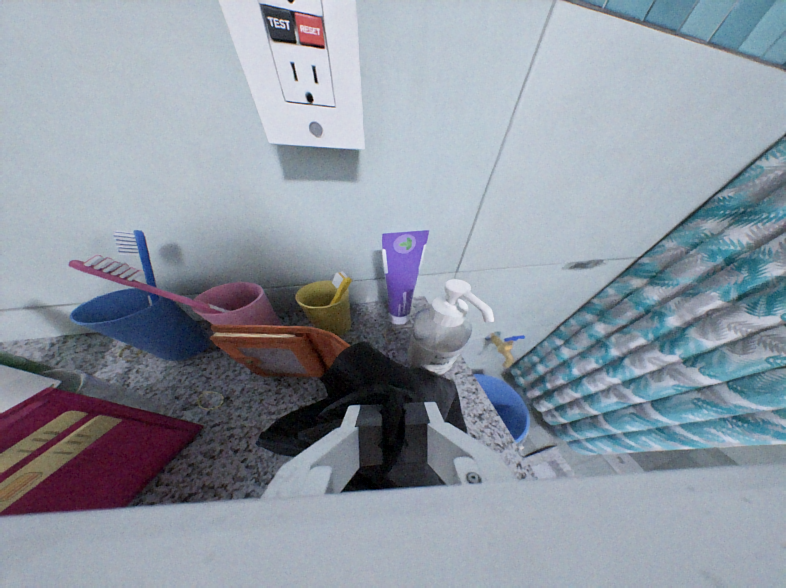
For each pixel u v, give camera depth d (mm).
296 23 115
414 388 144
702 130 269
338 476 61
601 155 262
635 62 196
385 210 250
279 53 122
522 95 196
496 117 204
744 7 184
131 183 177
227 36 134
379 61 158
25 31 118
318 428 116
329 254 279
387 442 75
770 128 293
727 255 363
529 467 193
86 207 182
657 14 174
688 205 382
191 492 166
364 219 252
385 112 182
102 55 129
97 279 231
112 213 190
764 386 351
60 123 145
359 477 126
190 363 255
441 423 71
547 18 163
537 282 463
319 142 158
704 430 432
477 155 227
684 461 842
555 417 779
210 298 230
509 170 248
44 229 187
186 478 172
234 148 176
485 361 843
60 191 171
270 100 136
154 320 207
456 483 50
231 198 203
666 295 444
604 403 601
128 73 136
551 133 227
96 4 117
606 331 566
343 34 123
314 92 137
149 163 171
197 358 261
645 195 335
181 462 180
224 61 141
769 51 217
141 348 222
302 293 266
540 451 827
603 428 620
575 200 308
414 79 170
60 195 173
